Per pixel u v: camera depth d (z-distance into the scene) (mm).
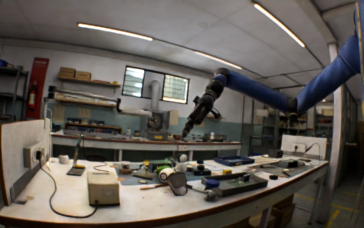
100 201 491
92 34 2180
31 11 1307
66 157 847
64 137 1856
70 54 2453
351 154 3616
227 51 2637
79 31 2041
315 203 1462
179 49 2750
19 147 419
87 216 404
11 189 321
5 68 1568
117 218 446
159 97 3398
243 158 1591
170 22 1917
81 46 2548
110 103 2865
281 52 2318
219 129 4106
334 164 1451
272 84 4231
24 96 2025
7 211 264
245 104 4584
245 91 806
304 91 698
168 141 2728
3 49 1728
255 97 809
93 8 1535
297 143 1872
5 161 311
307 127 5967
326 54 1977
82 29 1994
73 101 2363
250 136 4691
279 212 1494
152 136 2610
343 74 492
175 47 2679
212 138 3448
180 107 3577
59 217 355
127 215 477
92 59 2671
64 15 1570
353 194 1976
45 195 441
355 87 2977
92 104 2698
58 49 2318
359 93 3330
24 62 1996
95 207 478
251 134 4228
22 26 1569
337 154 1440
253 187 795
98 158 2172
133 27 2047
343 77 499
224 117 4186
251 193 754
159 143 2551
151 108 3060
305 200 2138
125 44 2602
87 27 1955
